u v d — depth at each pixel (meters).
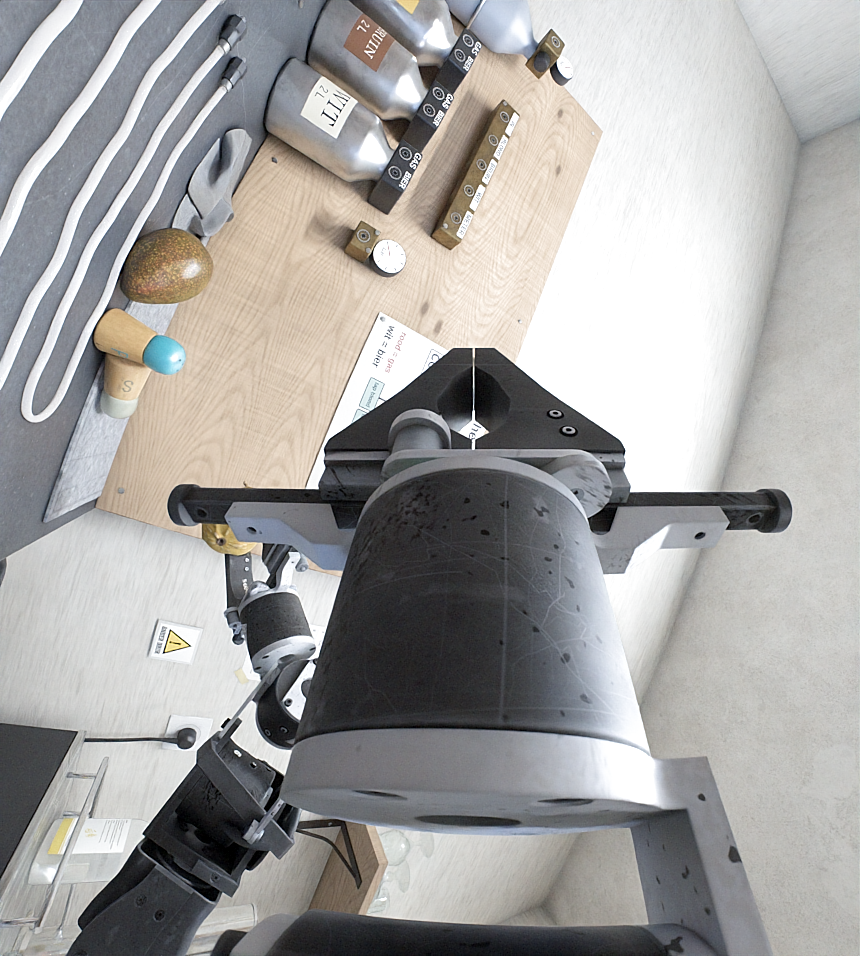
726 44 1.196
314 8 0.429
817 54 1.243
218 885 0.196
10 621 0.509
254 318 0.581
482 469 0.072
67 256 0.241
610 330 1.052
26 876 0.378
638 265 1.079
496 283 0.783
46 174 0.187
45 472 0.333
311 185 0.585
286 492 0.104
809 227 1.459
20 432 0.269
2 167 0.157
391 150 0.559
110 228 0.278
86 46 0.167
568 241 0.940
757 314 1.495
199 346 0.549
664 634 1.443
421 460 0.082
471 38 0.583
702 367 1.313
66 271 0.248
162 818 0.202
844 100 1.342
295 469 0.649
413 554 0.058
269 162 0.548
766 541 1.283
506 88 0.724
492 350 0.161
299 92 0.460
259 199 0.552
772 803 0.984
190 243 0.340
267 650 0.284
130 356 0.349
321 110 0.479
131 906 0.169
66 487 0.385
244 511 0.098
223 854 0.218
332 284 0.631
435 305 0.727
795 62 1.302
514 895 1.279
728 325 1.377
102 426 0.429
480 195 0.687
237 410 0.591
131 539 0.588
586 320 1.003
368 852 0.732
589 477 0.078
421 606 0.050
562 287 0.949
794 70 1.330
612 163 0.980
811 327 1.356
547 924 1.312
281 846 0.211
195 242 0.346
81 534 0.549
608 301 1.035
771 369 1.454
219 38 0.275
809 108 1.434
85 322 0.305
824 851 0.847
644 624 1.353
